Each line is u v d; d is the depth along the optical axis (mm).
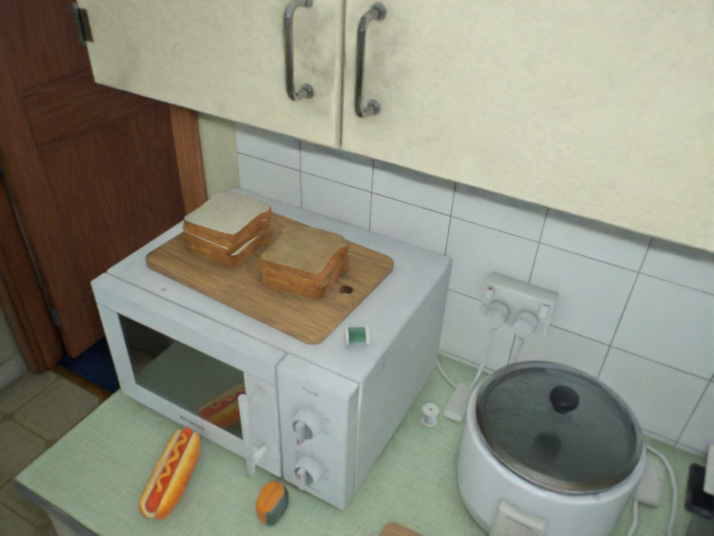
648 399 1023
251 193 1165
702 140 504
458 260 1071
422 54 587
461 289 1101
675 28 473
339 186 1118
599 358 1030
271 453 931
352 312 893
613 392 903
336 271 913
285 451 907
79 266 2280
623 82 512
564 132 558
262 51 678
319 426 810
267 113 720
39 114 1925
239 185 1260
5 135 1849
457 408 924
